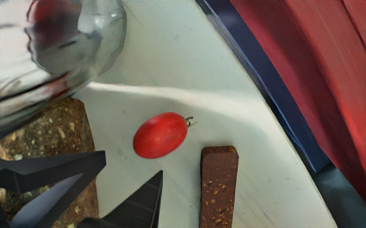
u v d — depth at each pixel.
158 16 0.200
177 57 0.210
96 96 0.217
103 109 0.220
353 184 0.451
